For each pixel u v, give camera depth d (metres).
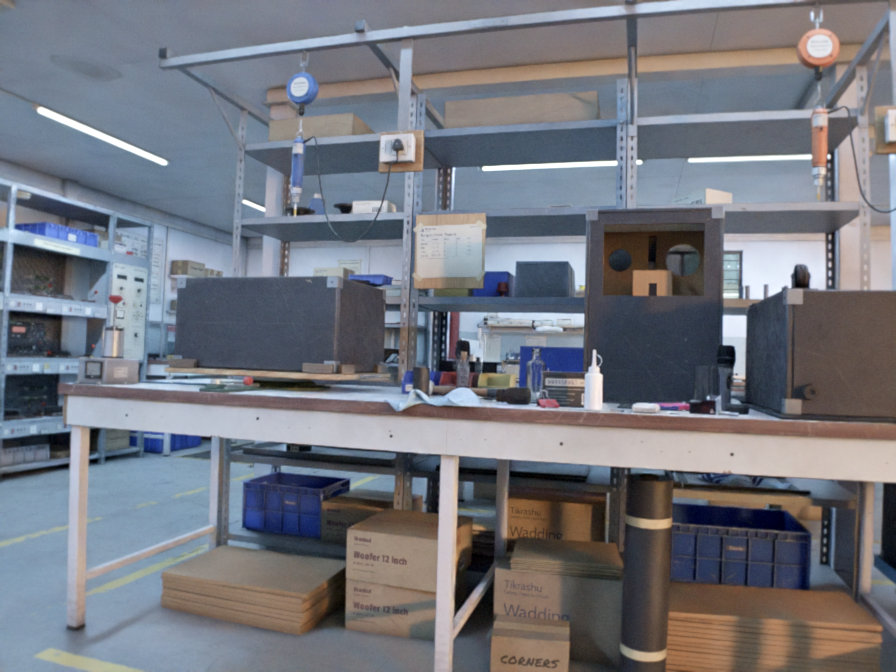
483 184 5.141
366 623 2.137
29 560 2.657
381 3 2.516
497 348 6.906
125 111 3.717
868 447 1.431
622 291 2.241
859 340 1.485
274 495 2.863
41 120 3.867
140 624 2.098
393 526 2.220
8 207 4.177
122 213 5.899
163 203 6.081
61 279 5.160
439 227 2.613
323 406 1.779
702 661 1.862
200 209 6.310
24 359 4.309
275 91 3.374
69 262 5.263
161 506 3.744
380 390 2.325
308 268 7.543
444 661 1.686
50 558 2.702
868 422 1.460
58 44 2.872
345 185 5.292
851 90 2.649
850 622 1.791
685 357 1.924
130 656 1.866
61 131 4.069
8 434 4.194
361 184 5.249
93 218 5.199
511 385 2.103
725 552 2.317
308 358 2.024
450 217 2.604
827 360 1.502
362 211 2.805
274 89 3.381
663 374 1.938
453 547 1.707
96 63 3.075
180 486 4.329
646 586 1.766
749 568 2.292
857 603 2.088
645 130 2.501
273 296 2.068
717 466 1.517
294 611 2.095
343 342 2.057
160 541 3.050
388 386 2.660
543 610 2.004
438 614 1.697
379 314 2.342
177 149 4.427
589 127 2.492
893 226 3.542
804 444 1.468
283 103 3.354
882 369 1.469
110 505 3.701
